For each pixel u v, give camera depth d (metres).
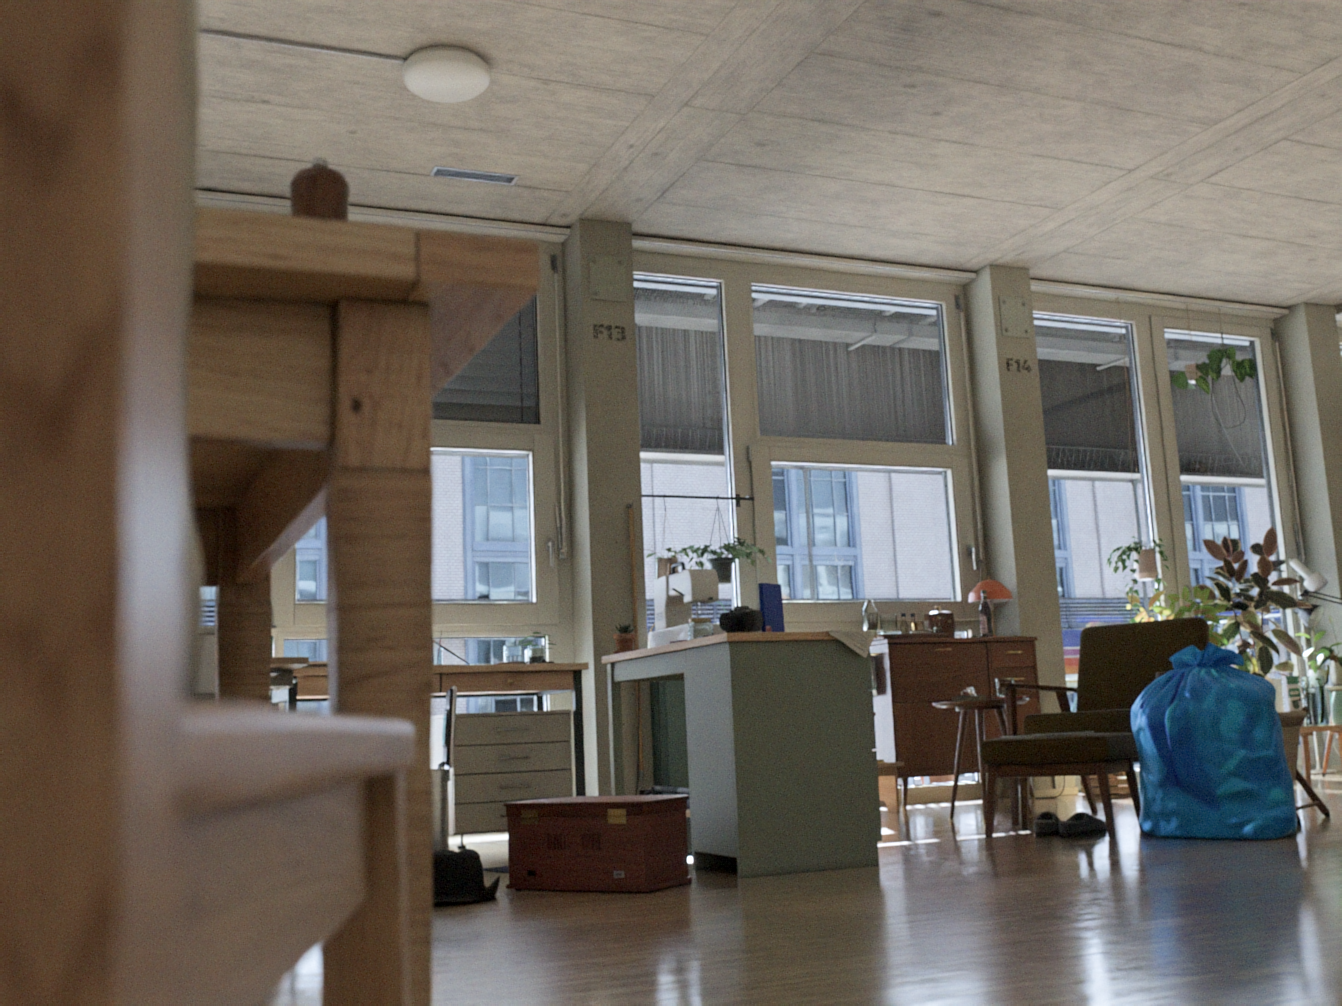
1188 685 4.728
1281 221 7.486
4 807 0.198
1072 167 6.644
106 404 0.207
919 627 7.724
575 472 6.976
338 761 0.401
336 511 0.808
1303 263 8.218
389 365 0.823
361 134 5.960
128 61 0.212
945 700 7.193
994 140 6.299
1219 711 4.622
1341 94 5.932
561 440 7.039
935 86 5.736
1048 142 6.342
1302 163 6.685
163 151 0.233
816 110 5.921
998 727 7.288
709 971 2.559
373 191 6.582
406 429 0.821
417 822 0.786
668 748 6.588
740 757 4.214
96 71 0.210
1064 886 3.574
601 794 6.559
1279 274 8.413
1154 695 4.821
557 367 7.108
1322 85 5.839
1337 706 7.731
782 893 3.719
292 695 5.532
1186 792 4.691
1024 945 2.681
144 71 0.221
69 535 0.205
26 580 0.204
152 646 0.219
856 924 3.078
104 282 0.208
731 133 6.117
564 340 7.187
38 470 0.205
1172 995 2.133
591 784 6.637
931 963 2.534
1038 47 5.429
